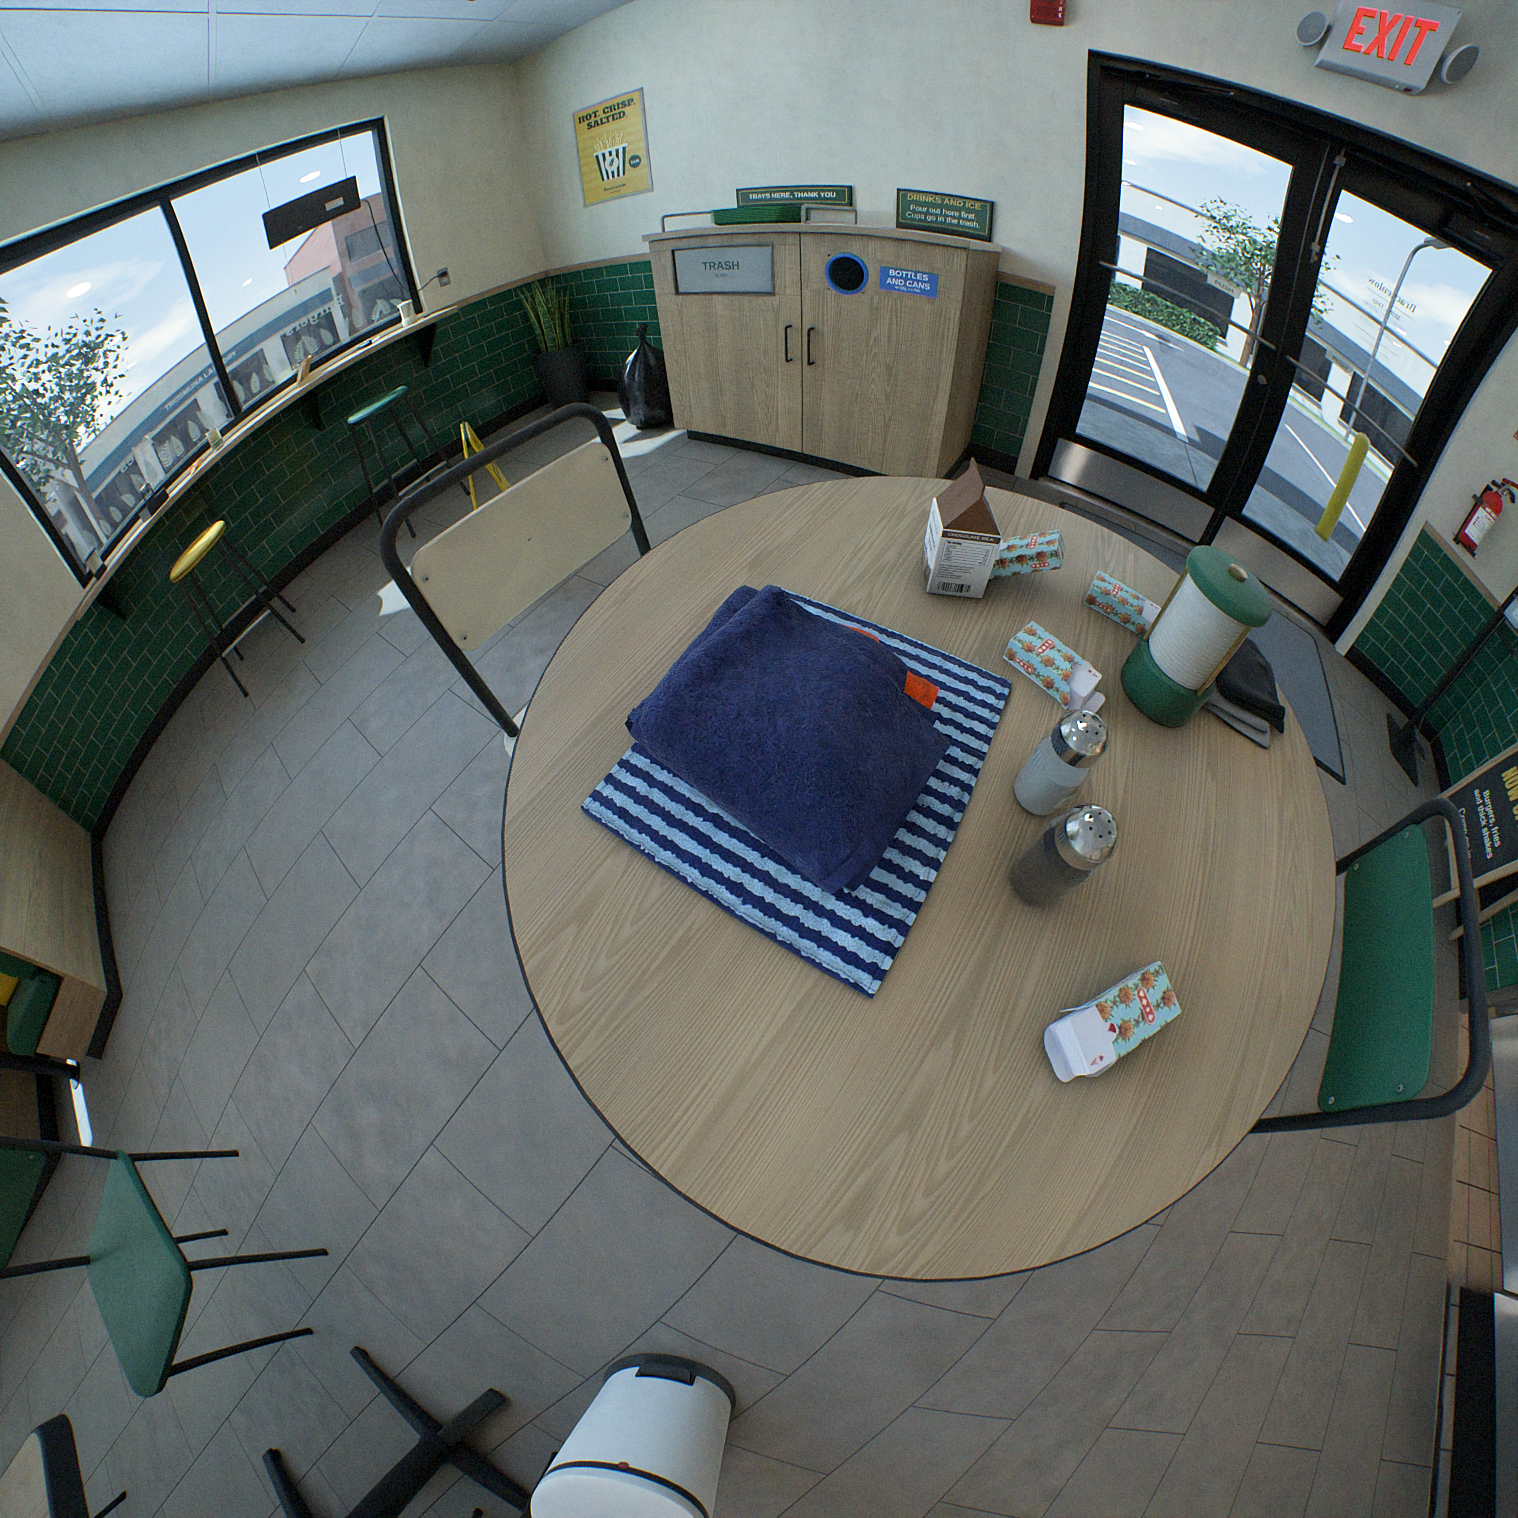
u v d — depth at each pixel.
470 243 1.775
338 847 1.147
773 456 2.165
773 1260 0.627
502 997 0.941
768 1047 0.265
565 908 0.317
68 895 0.630
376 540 2.092
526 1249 0.615
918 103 0.837
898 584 0.481
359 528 2.214
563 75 0.949
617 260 2.080
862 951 0.291
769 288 1.468
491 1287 0.536
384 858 1.130
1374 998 0.215
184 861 1.094
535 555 0.678
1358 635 1.253
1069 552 0.512
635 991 0.286
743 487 2.004
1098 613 0.453
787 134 1.186
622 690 0.421
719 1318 0.541
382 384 1.929
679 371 1.951
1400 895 0.238
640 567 0.516
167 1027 0.715
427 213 1.411
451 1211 0.644
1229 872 0.291
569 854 0.340
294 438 1.652
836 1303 0.555
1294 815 0.306
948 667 0.413
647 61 0.870
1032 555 0.431
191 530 1.331
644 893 0.322
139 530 0.937
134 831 1.152
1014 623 0.446
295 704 1.479
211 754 1.373
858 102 0.928
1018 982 0.273
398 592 1.790
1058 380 1.623
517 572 0.665
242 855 1.123
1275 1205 0.377
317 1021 0.865
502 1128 0.777
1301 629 1.465
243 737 1.409
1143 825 0.323
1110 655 0.420
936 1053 0.255
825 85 0.884
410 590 0.538
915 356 1.424
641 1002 0.282
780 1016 0.275
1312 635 1.455
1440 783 0.882
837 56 0.712
